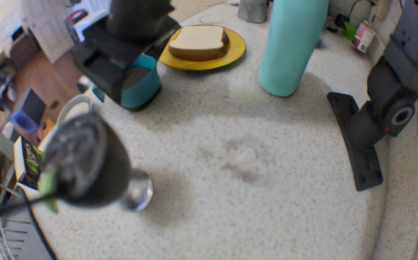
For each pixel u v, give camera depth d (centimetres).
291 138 22.3
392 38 8.3
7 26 147.3
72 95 160.2
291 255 14.1
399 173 13.9
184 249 15.4
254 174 19.9
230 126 23.6
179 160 21.2
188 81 28.7
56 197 6.6
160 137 23.0
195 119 24.4
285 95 25.8
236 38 34.1
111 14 11.7
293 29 16.1
